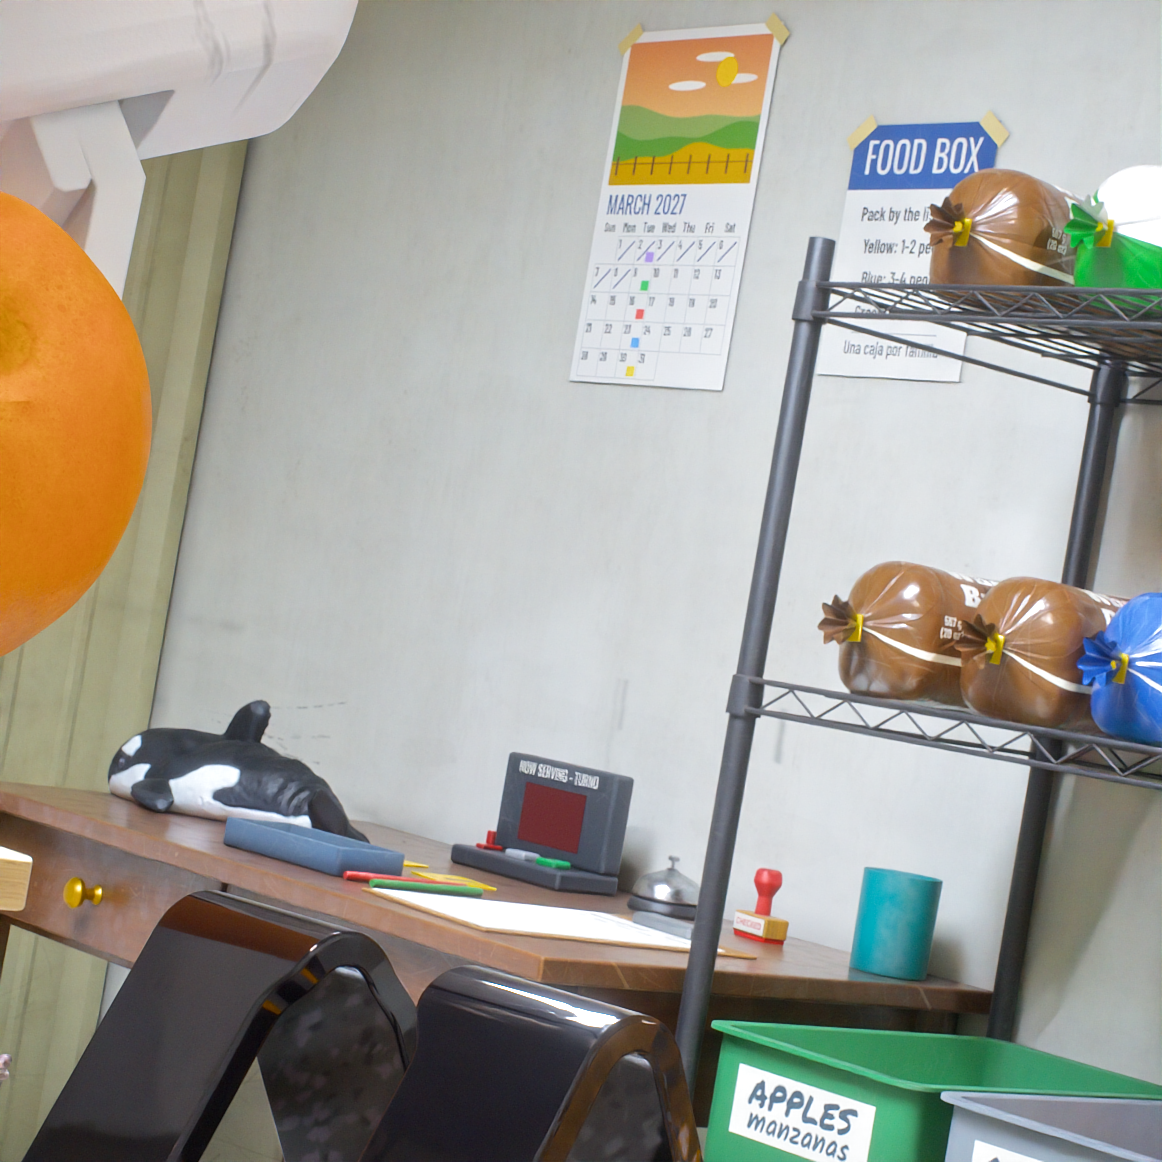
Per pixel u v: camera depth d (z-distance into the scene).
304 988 0.322
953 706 2.679
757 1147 2.596
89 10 0.417
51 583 0.363
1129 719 2.431
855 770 3.164
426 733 3.746
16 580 0.357
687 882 3.190
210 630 4.158
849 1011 2.890
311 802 3.266
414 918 2.730
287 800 3.357
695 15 3.541
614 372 3.558
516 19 3.812
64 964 4.206
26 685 4.126
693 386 3.445
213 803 3.398
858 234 3.271
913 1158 2.475
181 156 4.205
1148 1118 2.605
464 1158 0.291
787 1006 2.835
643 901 3.180
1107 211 2.512
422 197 3.915
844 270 3.280
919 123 3.228
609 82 3.649
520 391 3.697
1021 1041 2.938
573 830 3.336
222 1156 3.956
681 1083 0.299
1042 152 3.084
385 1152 0.297
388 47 4.025
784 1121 2.575
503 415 3.717
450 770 3.698
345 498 3.953
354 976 0.328
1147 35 2.997
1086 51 3.057
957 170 3.169
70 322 0.365
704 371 3.434
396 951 2.793
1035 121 3.098
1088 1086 2.803
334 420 3.998
